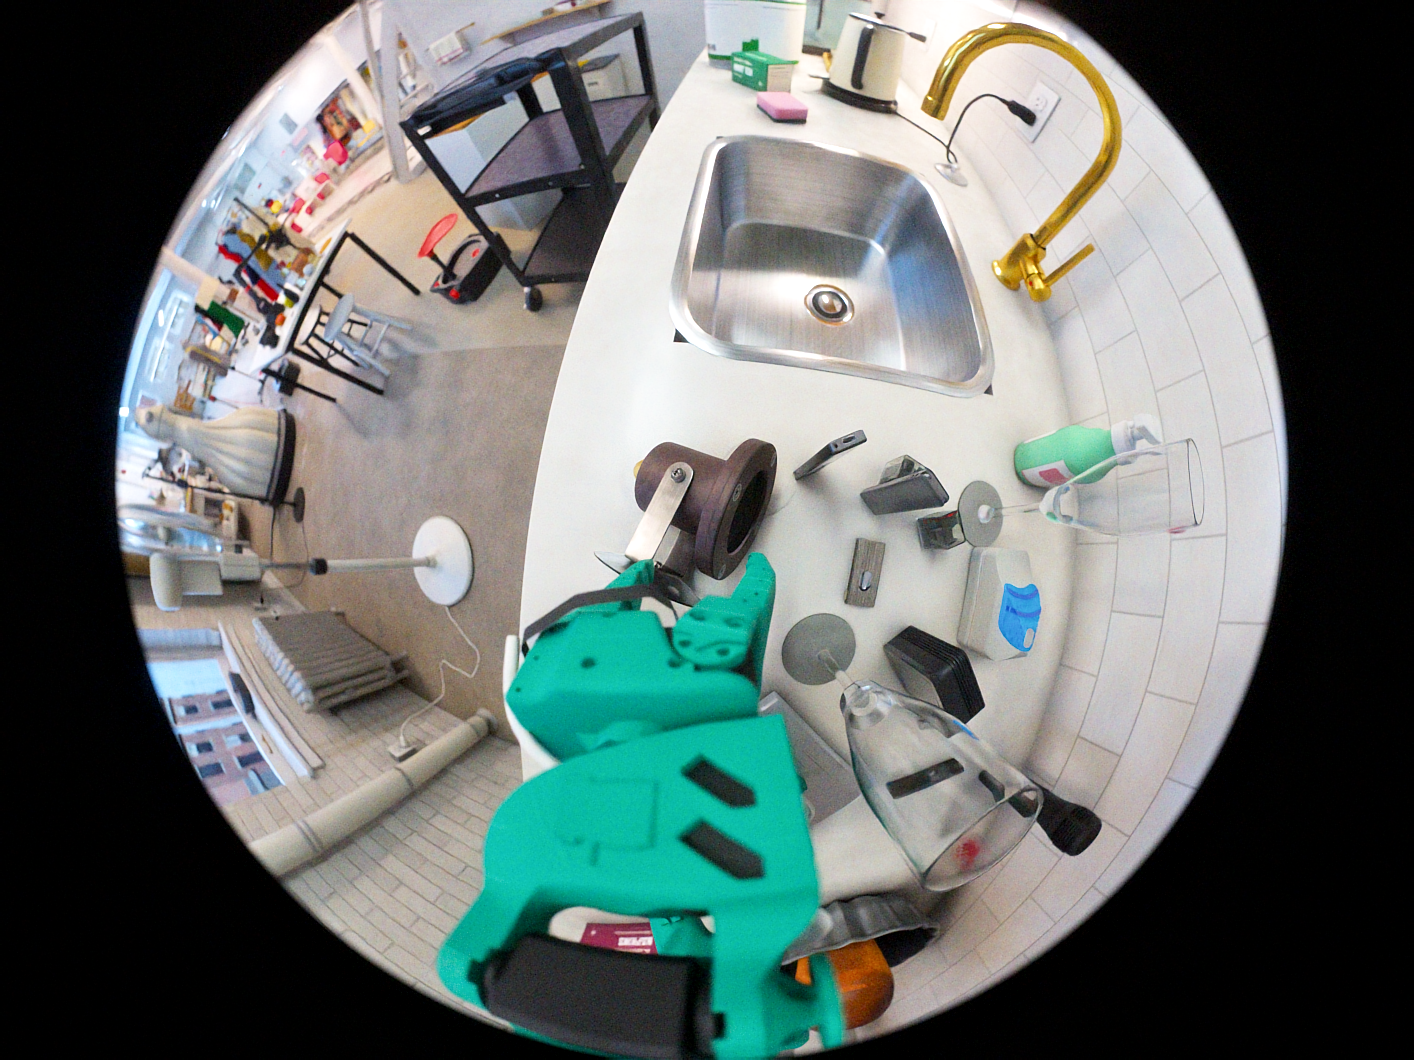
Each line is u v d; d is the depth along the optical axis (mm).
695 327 304
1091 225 153
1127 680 112
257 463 1061
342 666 774
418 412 1337
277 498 1307
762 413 286
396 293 1524
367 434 1353
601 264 325
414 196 1795
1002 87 156
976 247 310
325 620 991
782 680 250
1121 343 165
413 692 1113
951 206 324
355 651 914
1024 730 211
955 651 174
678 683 63
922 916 109
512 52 379
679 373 297
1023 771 194
